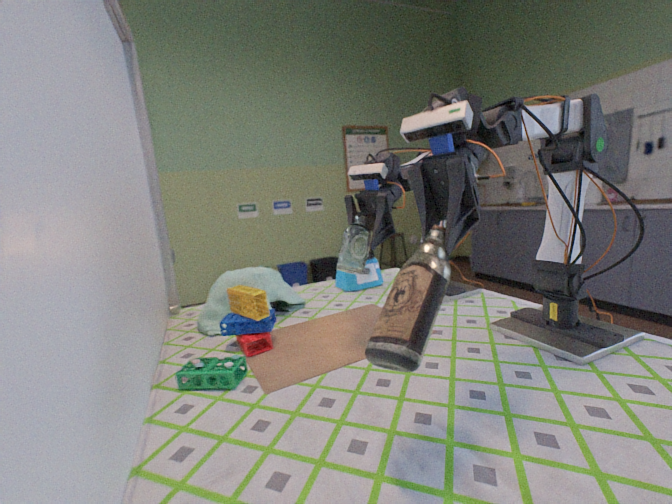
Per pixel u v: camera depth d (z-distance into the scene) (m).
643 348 0.613
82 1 0.571
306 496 0.360
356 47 3.849
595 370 0.553
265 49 3.456
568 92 3.205
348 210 0.749
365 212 0.758
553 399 0.487
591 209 2.599
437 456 0.400
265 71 3.484
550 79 3.344
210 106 3.318
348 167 3.982
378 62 3.983
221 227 3.506
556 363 0.582
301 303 1.020
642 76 2.701
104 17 0.741
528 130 0.525
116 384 0.410
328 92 3.784
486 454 0.397
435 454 0.403
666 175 2.639
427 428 0.449
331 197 3.961
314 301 1.067
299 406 0.521
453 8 4.305
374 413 0.489
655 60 2.629
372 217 0.751
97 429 0.333
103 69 0.629
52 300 0.279
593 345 0.604
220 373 0.576
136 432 0.466
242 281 0.877
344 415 0.490
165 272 1.044
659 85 2.619
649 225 2.287
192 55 3.200
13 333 0.222
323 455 0.416
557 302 0.661
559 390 0.507
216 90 3.321
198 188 3.369
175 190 3.287
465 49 4.284
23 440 0.218
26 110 0.293
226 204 3.498
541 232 3.012
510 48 3.701
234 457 0.425
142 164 0.938
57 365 0.272
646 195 2.763
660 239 2.246
